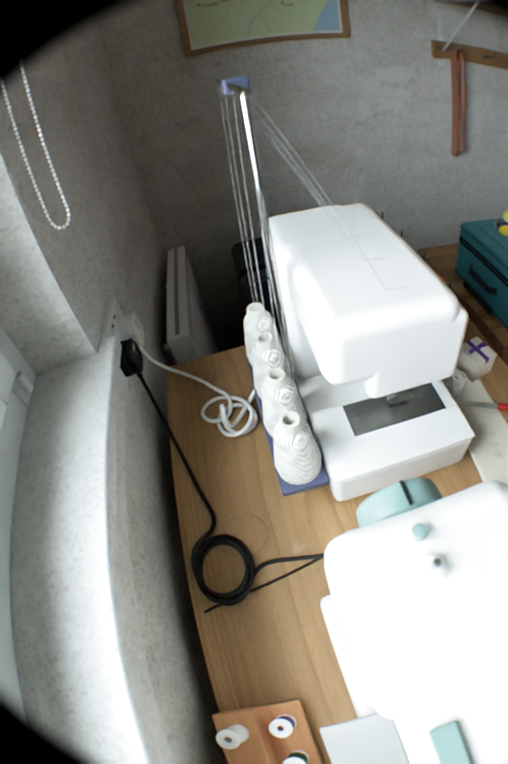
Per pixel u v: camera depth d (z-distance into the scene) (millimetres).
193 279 1136
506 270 1005
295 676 390
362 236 443
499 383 646
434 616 188
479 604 188
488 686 153
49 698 211
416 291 367
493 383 647
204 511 550
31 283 383
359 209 493
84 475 372
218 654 413
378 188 1230
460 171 1226
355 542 225
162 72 748
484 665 163
